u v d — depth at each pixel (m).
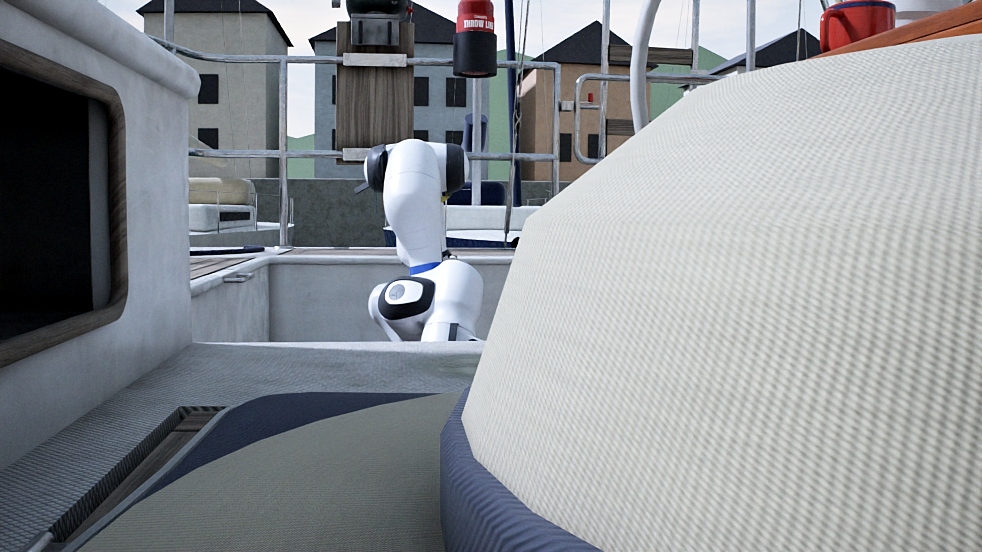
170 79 0.579
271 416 0.254
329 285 2.025
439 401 0.251
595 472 0.084
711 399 0.074
